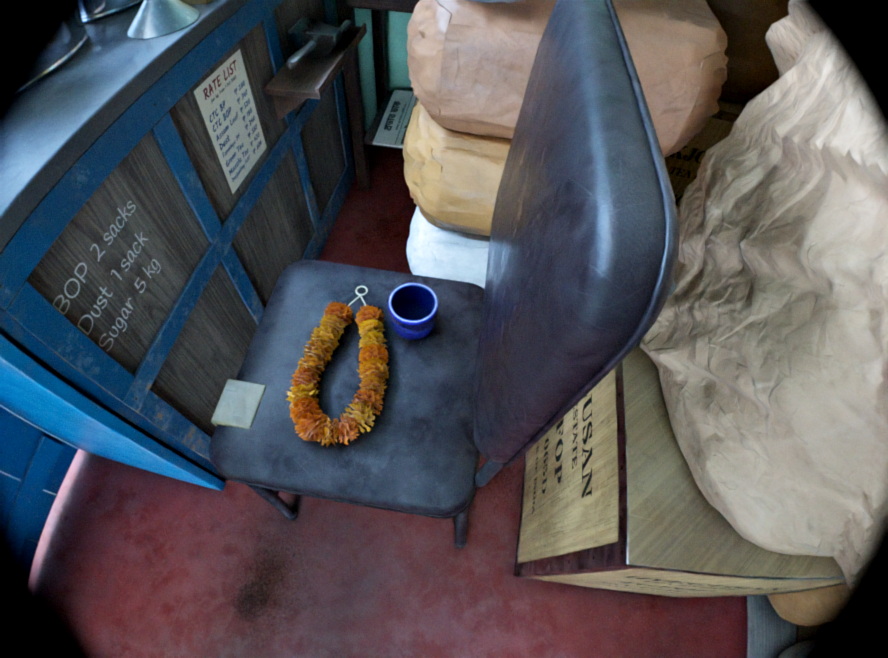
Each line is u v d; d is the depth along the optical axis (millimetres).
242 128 829
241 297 956
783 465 324
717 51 482
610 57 234
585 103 215
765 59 814
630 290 166
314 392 583
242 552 924
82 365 535
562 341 198
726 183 378
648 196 168
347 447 573
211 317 854
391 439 581
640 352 561
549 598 910
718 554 429
